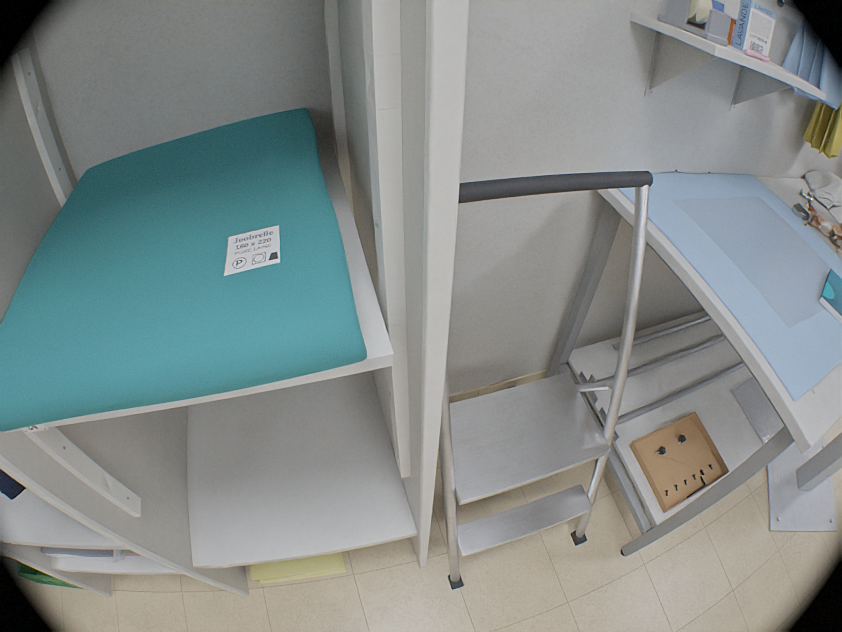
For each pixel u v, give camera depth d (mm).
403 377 498
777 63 797
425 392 409
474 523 1057
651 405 1274
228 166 531
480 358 1419
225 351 325
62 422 342
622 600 1038
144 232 427
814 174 1171
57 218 478
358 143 536
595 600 1052
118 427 674
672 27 584
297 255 391
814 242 870
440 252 288
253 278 369
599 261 1114
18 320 330
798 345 605
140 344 318
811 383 541
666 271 1380
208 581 832
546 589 1097
